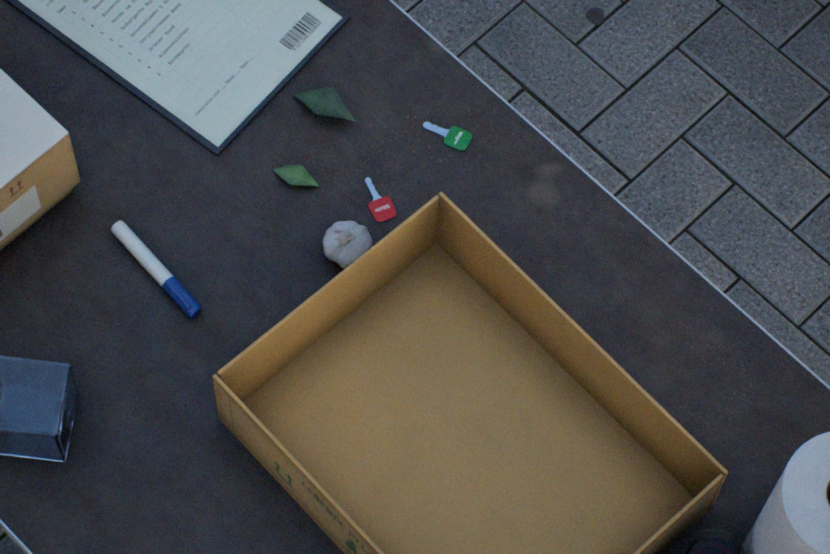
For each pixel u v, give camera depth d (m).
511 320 2.177
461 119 2.280
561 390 2.145
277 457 2.028
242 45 2.308
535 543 2.076
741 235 3.101
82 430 2.120
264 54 2.304
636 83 3.213
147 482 2.098
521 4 3.265
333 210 2.231
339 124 2.275
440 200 2.122
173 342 2.163
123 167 2.247
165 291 2.176
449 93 2.294
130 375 2.146
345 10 2.336
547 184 2.249
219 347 2.161
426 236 2.171
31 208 2.171
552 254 2.214
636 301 2.193
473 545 2.074
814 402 2.150
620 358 2.166
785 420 2.141
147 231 2.215
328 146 2.263
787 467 1.875
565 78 3.208
